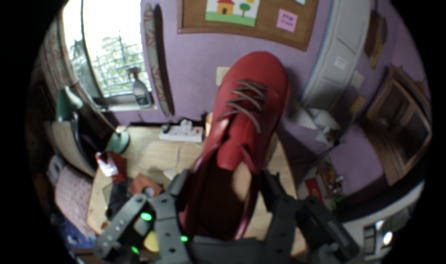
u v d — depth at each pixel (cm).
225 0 24.0
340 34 24.0
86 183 29.3
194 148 49.4
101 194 24.6
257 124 8.0
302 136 83.9
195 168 8.8
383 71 29.7
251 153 7.7
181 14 25.9
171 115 61.0
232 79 13.1
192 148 49.3
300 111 56.3
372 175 48.0
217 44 37.2
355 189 65.4
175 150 47.5
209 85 50.0
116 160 31.4
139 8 20.0
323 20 25.0
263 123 9.4
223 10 26.8
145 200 5.5
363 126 53.7
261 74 12.7
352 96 53.7
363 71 37.5
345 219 42.5
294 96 55.3
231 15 28.3
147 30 25.9
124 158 38.8
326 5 18.8
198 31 31.6
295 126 74.0
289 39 34.0
